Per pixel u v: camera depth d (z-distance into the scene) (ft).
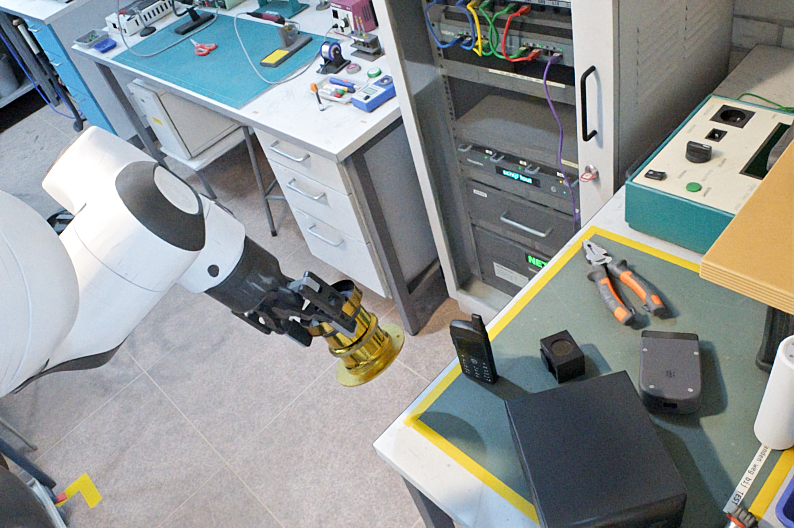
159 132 9.745
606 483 2.117
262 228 9.024
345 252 6.429
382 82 5.369
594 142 3.804
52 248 0.966
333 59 5.923
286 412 6.553
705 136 3.179
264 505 5.856
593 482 2.131
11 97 14.210
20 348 0.863
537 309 3.089
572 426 2.296
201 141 9.637
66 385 7.723
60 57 10.603
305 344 2.487
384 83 5.304
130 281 1.609
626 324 2.823
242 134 9.830
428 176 5.435
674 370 2.537
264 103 5.890
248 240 2.113
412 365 6.560
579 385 2.408
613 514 2.057
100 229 1.559
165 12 8.645
